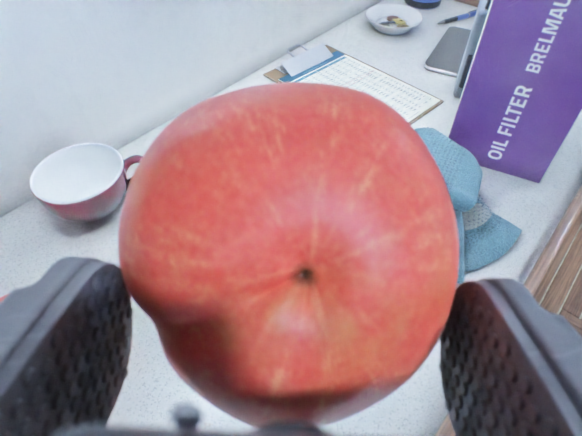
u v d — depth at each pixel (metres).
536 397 0.069
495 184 0.535
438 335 0.091
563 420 0.062
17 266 0.453
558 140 0.487
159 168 0.082
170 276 0.078
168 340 0.089
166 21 0.548
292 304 0.079
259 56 0.714
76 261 0.090
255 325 0.078
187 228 0.077
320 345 0.079
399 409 0.355
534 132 0.493
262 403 0.081
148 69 0.562
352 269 0.078
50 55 0.459
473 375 0.093
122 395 0.363
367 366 0.082
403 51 0.765
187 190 0.077
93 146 0.506
